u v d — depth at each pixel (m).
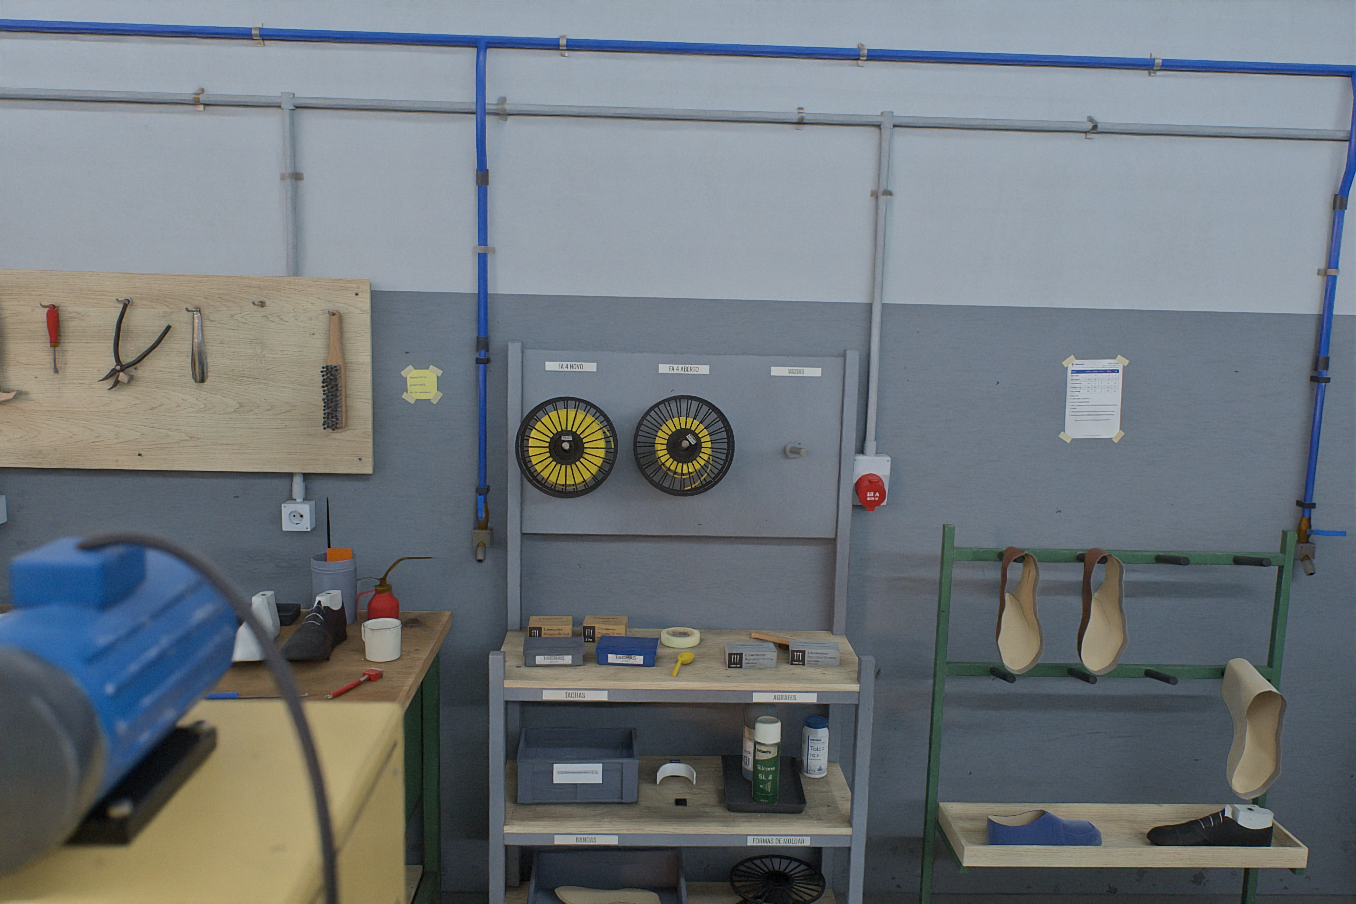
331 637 2.595
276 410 2.822
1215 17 2.811
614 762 2.706
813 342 2.902
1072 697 3.080
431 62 2.760
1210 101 2.843
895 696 3.061
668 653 2.769
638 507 2.892
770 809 2.697
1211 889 3.186
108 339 2.780
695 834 2.633
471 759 3.045
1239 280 2.917
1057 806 2.857
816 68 2.795
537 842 2.622
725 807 2.731
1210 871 3.177
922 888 2.892
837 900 3.136
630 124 2.800
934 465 2.964
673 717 3.047
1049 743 3.099
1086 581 2.650
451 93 2.773
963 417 2.947
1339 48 2.834
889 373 2.921
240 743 0.865
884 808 3.111
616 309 2.870
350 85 2.761
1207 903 3.179
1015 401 2.945
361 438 2.841
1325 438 2.991
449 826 3.073
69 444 2.817
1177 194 2.876
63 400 2.799
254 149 2.776
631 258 2.851
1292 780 3.142
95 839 0.702
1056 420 2.957
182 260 2.812
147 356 2.790
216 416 2.819
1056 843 2.670
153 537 0.727
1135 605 3.045
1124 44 2.813
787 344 2.900
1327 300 2.905
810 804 2.758
